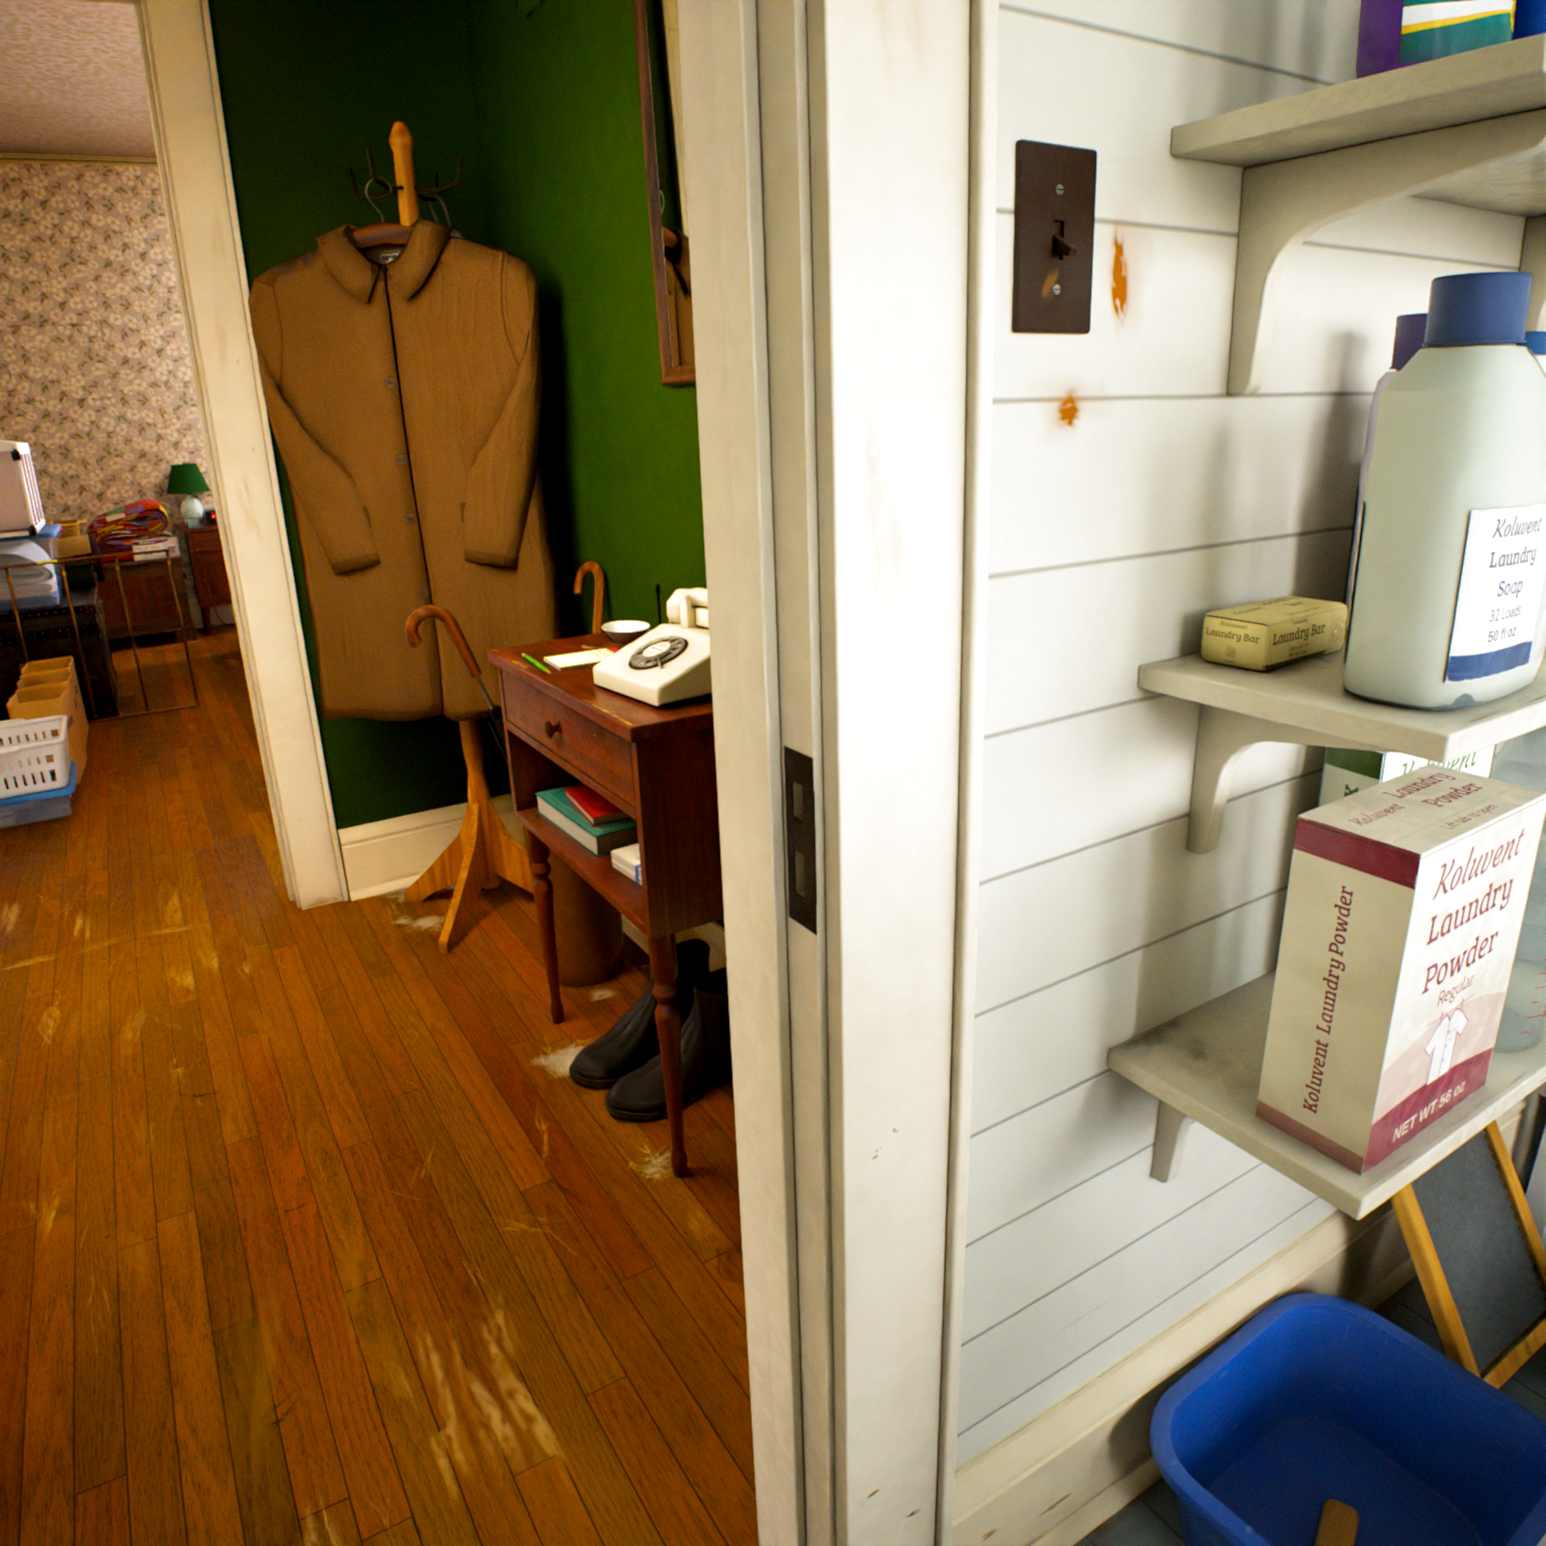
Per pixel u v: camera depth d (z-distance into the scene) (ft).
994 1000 2.756
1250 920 3.308
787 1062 2.602
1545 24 2.119
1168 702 2.819
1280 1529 3.567
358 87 7.450
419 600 7.500
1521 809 2.482
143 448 20.520
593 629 7.354
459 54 7.730
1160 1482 3.778
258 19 7.024
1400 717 2.198
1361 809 2.499
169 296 20.084
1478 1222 4.013
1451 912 2.404
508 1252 5.020
